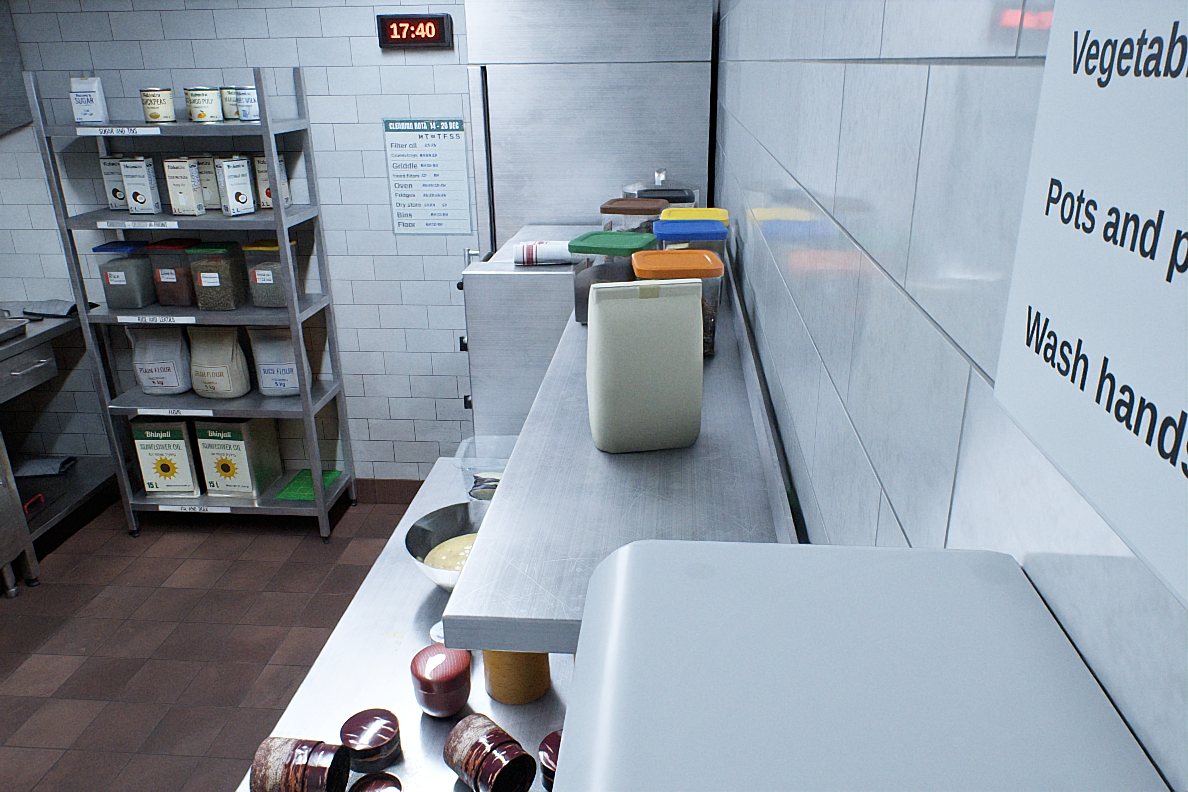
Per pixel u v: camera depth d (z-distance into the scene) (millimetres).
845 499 528
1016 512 265
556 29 2370
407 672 1377
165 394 3463
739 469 842
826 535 590
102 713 2595
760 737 194
